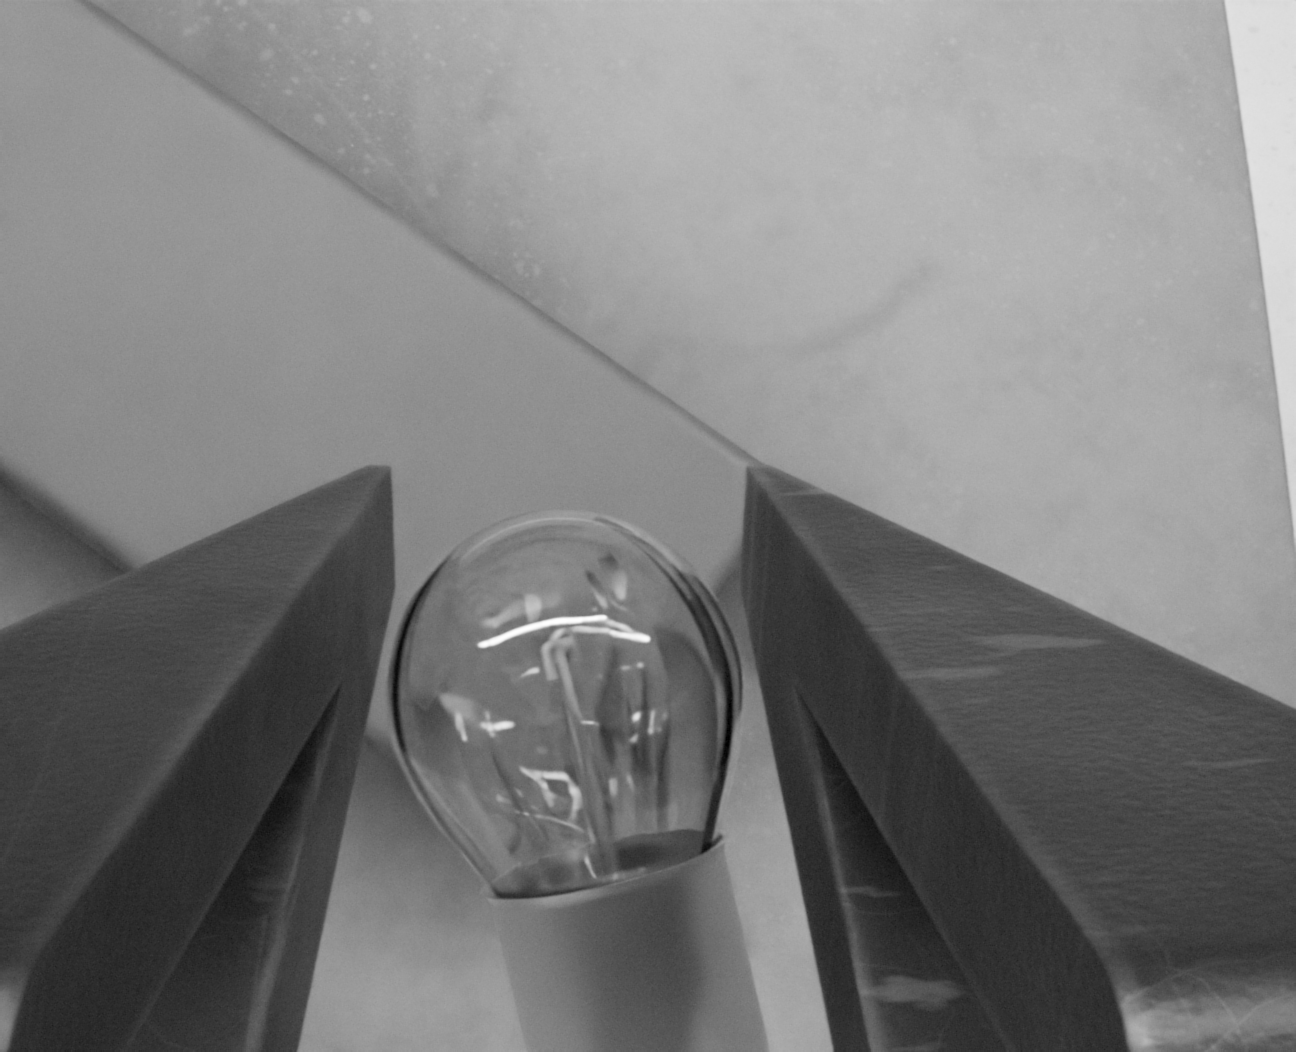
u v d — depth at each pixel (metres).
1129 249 0.254
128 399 0.218
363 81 0.249
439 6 0.251
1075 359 0.251
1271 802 0.087
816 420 0.247
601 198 0.249
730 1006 0.135
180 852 0.093
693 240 0.250
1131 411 0.251
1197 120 0.258
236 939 0.118
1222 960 0.074
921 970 0.117
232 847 0.104
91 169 0.221
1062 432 0.250
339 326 0.221
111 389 0.218
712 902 0.135
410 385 0.220
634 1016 0.132
